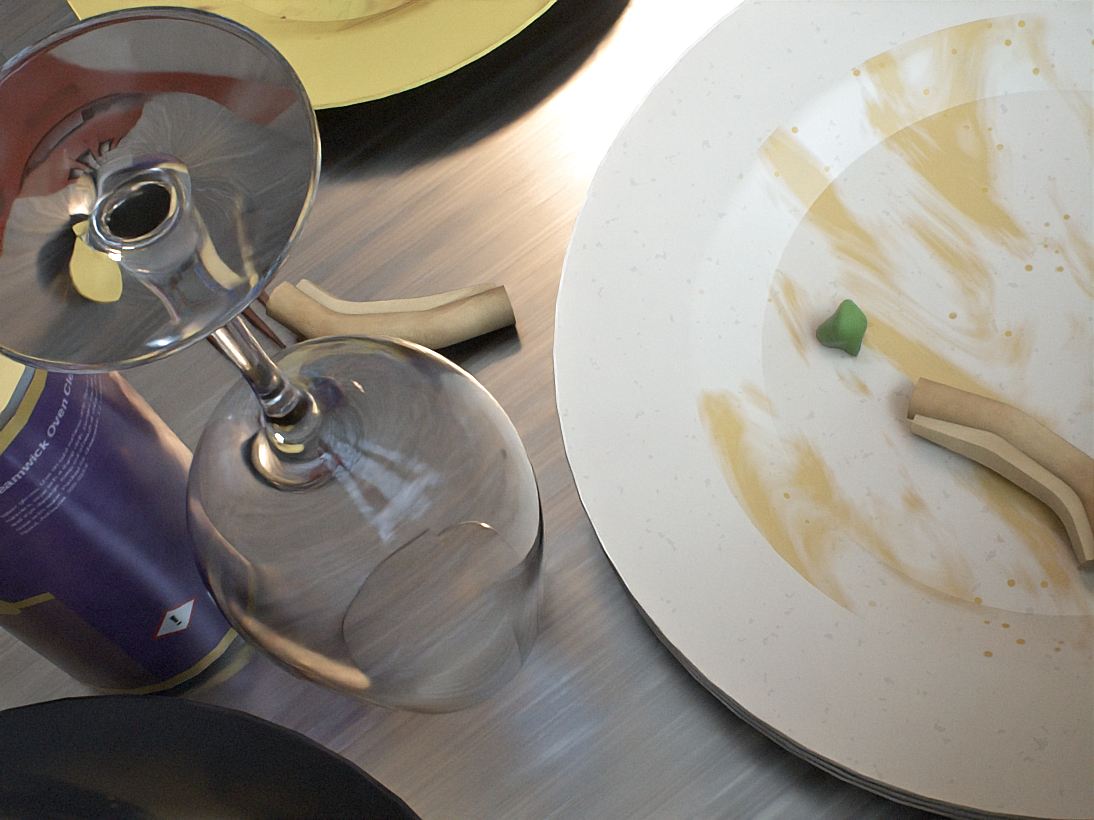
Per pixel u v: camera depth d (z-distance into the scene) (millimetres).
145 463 461
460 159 585
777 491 497
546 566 525
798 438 508
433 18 587
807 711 463
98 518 447
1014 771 448
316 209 587
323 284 576
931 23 538
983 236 522
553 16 600
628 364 512
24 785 502
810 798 486
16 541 432
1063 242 516
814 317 521
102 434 438
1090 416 495
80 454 430
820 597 477
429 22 586
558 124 583
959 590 482
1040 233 519
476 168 582
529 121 585
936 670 463
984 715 456
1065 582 478
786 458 505
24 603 460
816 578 480
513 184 577
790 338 520
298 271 579
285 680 526
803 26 544
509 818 498
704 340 514
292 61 590
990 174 529
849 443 505
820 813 484
